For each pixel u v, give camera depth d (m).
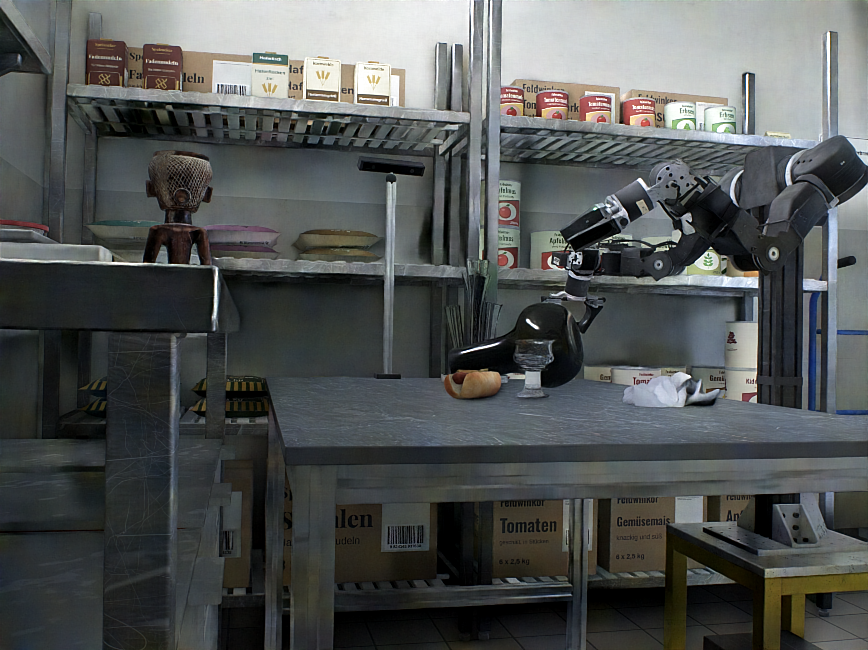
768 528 1.660
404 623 2.567
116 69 2.367
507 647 2.382
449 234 2.909
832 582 1.495
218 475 1.601
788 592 1.476
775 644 1.468
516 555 2.508
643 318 3.103
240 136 2.774
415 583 2.433
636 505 2.593
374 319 2.893
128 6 2.736
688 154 2.873
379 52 2.910
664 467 0.919
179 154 1.136
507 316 2.993
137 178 2.736
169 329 0.498
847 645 2.423
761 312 1.694
